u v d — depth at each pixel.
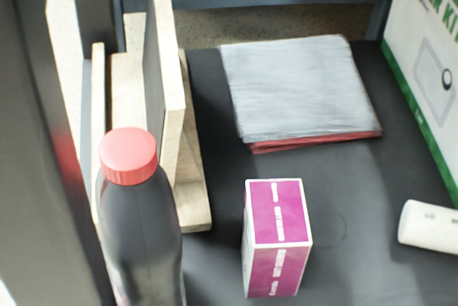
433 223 0.576
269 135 0.671
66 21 1.115
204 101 0.732
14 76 0.178
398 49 0.756
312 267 0.590
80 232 0.261
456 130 0.624
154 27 0.583
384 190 0.656
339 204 0.641
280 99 0.700
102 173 0.409
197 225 0.601
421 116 0.711
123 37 0.915
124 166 0.376
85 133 0.691
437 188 0.660
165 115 0.504
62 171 0.227
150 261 0.408
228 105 0.729
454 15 0.595
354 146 0.696
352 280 0.581
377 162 0.681
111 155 0.381
